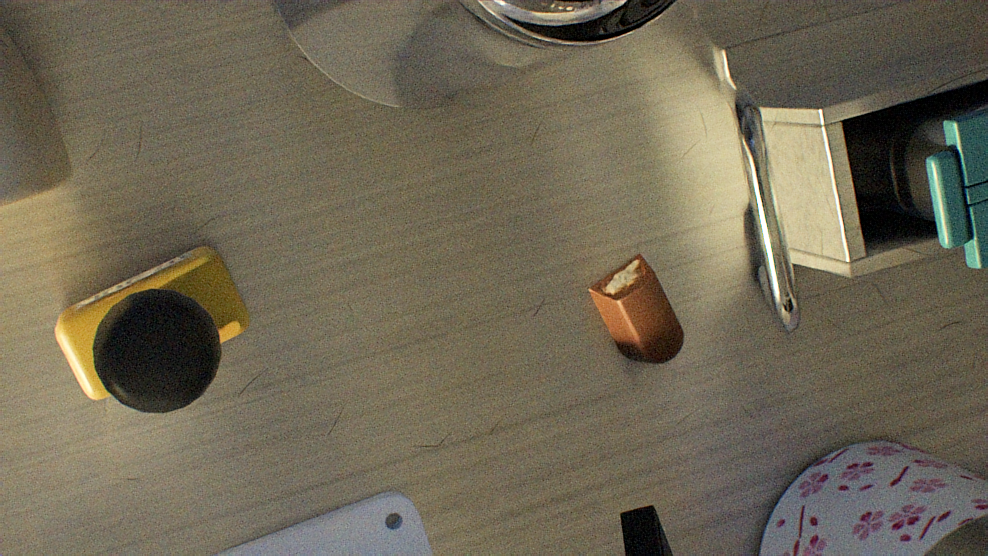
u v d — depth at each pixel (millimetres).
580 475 448
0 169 312
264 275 414
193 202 407
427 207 423
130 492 414
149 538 417
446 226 426
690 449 456
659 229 442
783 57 440
